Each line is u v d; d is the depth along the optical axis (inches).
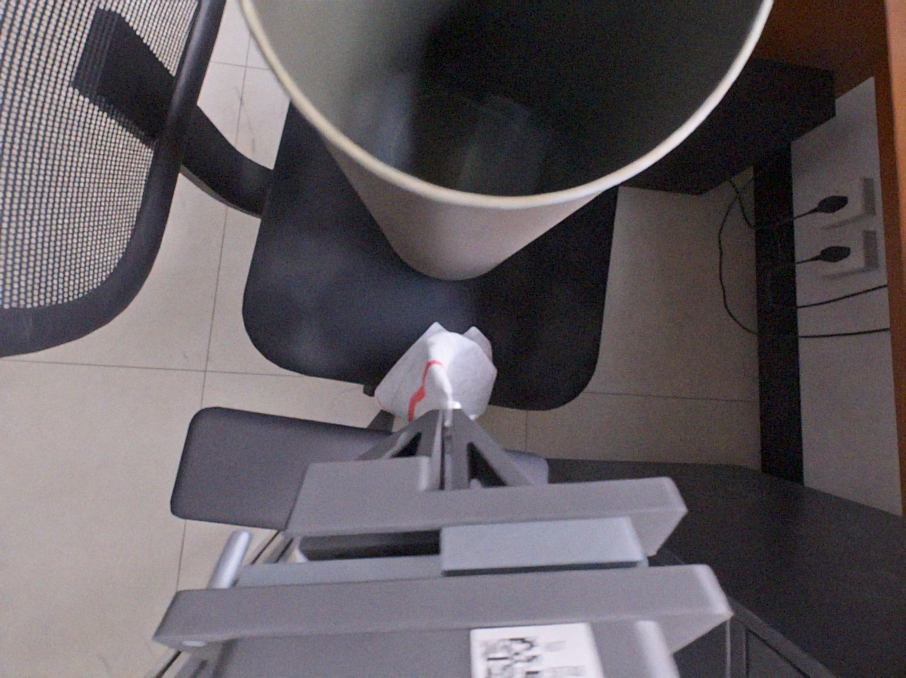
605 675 2.21
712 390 37.73
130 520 30.45
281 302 15.33
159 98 12.21
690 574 2.47
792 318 35.35
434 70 12.42
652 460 36.24
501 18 11.10
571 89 11.13
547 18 10.55
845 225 31.82
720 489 28.21
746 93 25.99
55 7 8.60
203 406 31.96
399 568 2.93
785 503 25.81
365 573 2.92
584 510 2.87
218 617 2.50
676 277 38.51
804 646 11.69
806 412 33.90
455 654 2.35
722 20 5.81
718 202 39.99
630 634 2.36
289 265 15.49
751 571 16.16
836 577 16.09
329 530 2.95
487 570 2.74
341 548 3.20
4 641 28.63
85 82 10.39
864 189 29.82
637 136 7.10
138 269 11.59
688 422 37.07
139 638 29.71
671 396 37.14
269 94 35.35
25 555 29.35
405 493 3.11
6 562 29.16
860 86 31.44
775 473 35.92
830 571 16.59
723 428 37.45
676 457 36.56
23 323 7.96
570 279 16.89
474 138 13.30
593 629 2.39
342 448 8.56
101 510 30.28
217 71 34.98
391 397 12.72
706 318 38.45
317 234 15.69
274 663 2.39
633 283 37.87
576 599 2.41
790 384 35.10
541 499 2.97
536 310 16.43
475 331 15.58
